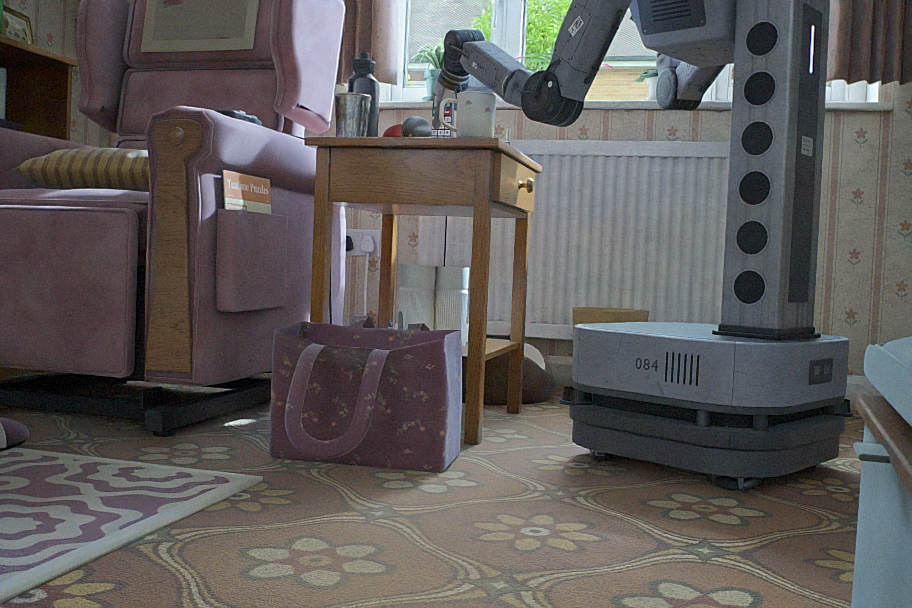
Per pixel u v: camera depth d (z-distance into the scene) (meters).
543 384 2.476
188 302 1.682
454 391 1.704
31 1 2.874
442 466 1.612
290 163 1.968
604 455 1.755
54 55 2.596
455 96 2.042
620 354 1.655
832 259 2.636
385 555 1.150
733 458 1.527
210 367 1.725
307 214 2.116
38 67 2.708
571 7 1.690
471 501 1.432
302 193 2.102
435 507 1.387
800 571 1.150
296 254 2.058
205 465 1.592
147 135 1.697
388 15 2.866
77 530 1.162
